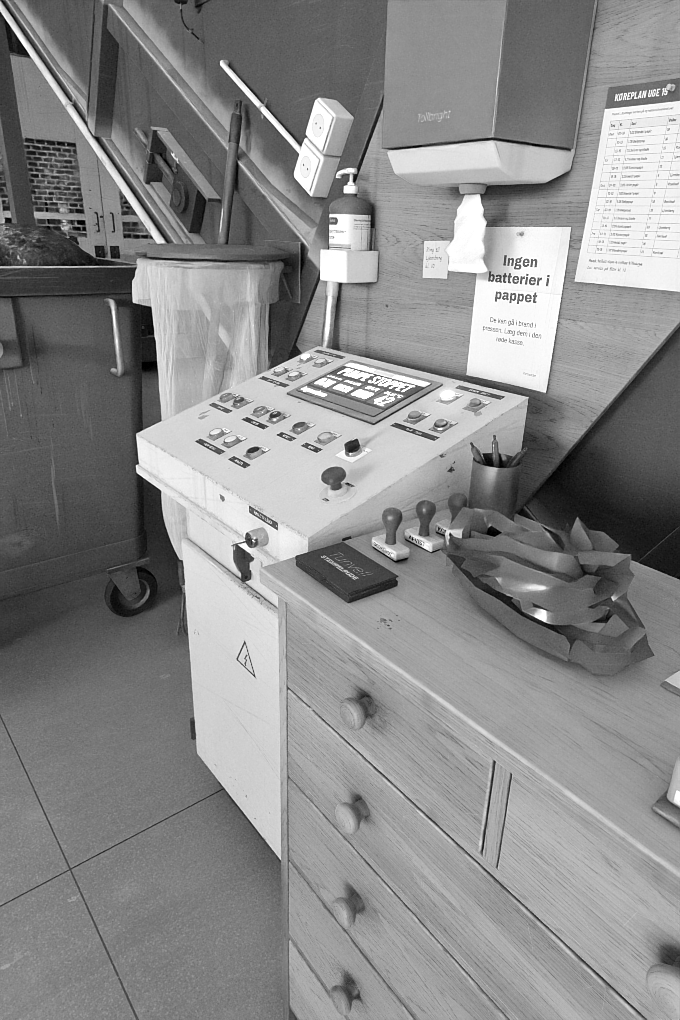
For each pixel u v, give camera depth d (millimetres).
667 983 496
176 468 1269
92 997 1311
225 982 1341
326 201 1709
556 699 656
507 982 702
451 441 1093
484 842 684
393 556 911
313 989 1119
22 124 5023
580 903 594
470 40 1028
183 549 1508
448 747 692
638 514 1299
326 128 1655
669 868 488
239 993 1323
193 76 2203
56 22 2978
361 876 902
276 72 1865
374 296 1651
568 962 623
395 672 699
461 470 1115
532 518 1437
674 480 1228
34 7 3137
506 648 734
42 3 3052
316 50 1721
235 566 1355
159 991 1323
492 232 1336
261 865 1582
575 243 1205
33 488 2094
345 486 1028
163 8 2255
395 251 1561
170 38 2263
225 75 2060
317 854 995
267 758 1395
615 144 1111
